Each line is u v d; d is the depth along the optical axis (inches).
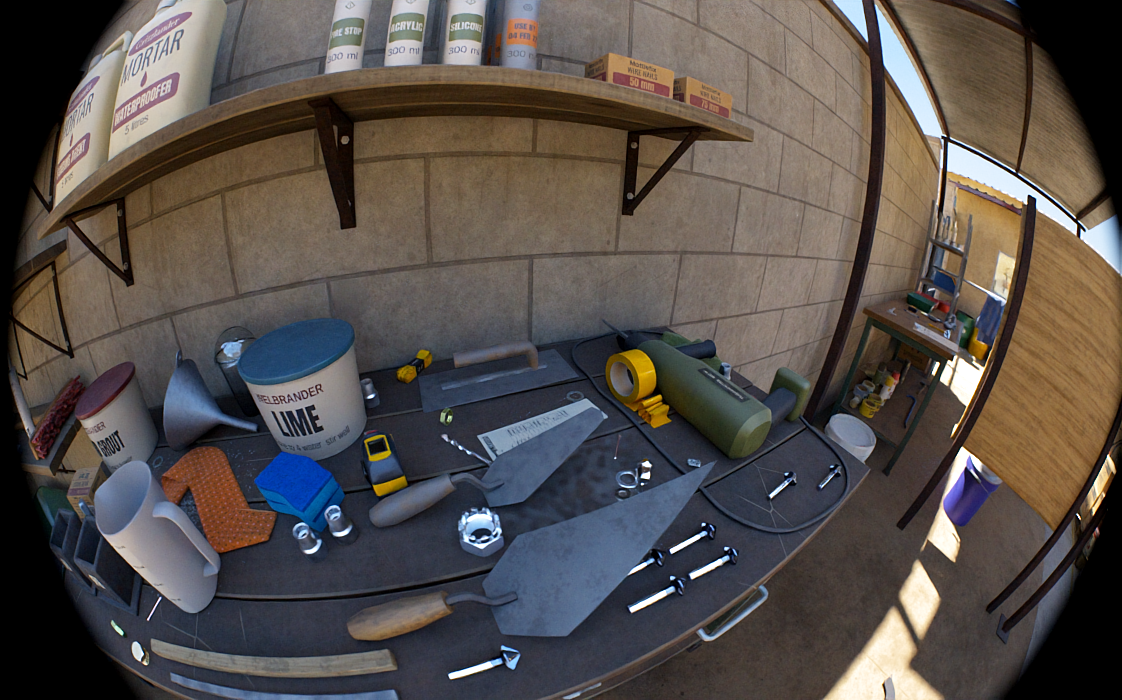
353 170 19.28
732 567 12.33
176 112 6.49
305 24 12.10
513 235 26.70
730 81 27.77
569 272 30.20
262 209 17.14
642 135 27.18
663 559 12.57
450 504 15.15
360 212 20.89
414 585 11.14
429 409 21.44
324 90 10.18
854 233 51.11
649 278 34.17
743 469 17.87
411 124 19.73
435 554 12.56
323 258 20.92
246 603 7.39
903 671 16.29
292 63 13.33
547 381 24.64
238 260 17.51
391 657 7.64
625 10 20.83
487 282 27.46
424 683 7.36
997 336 25.31
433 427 20.06
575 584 10.50
